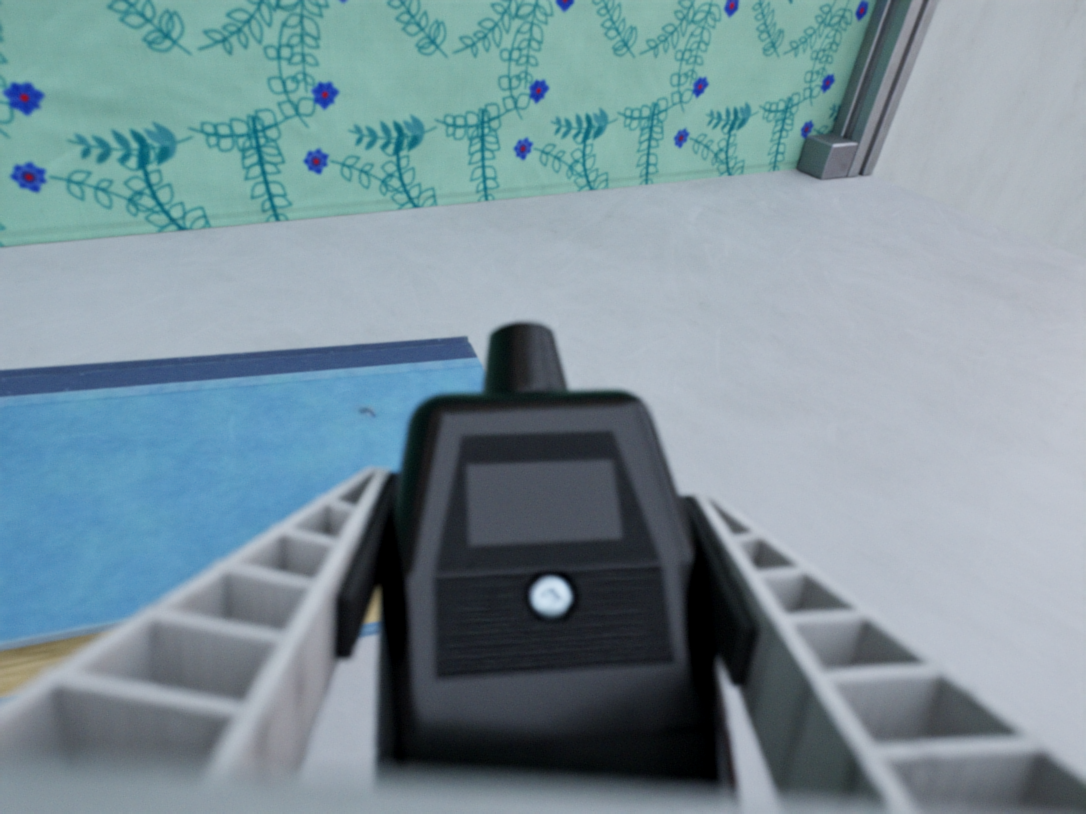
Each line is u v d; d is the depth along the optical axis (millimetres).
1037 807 58
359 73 499
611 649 82
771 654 73
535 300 467
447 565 84
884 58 711
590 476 91
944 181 1564
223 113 470
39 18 401
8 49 401
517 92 566
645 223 601
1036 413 417
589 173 644
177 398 296
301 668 63
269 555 80
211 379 309
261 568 79
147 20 425
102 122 440
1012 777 58
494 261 509
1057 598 299
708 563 89
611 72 599
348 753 216
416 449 91
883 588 293
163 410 289
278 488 260
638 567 86
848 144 745
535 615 85
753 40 656
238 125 479
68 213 457
